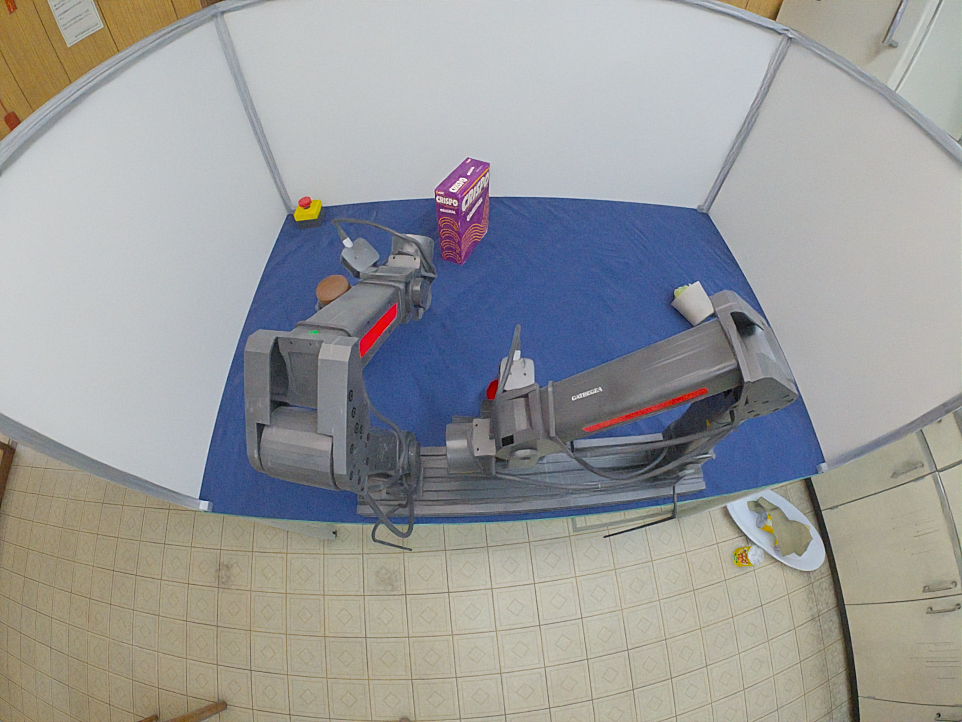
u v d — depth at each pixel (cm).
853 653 84.4
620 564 120.0
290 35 61.7
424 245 51.3
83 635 89.7
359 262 53.2
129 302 46.5
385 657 103.4
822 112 55.9
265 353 24.1
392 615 111.0
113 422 42.6
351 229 100.1
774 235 80.4
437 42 67.9
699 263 96.0
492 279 90.3
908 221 42.1
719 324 27.6
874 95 41.4
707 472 66.2
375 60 70.3
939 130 29.7
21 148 22.8
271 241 95.9
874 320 53.1
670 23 61.5
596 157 95.8
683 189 103.8
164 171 51.1
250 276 85.7
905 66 51.8
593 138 90.5
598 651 104.6
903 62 51.1
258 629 104.5
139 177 45.3
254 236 86.5
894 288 47.6
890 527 82.3
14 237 24.8
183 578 110.4
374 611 111.4
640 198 107.9
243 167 77.6
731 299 27.3
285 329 82.4
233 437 68.6
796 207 71.0
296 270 92.1
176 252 57.5
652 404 30.5
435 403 73.6
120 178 41.2
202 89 56.5
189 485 59.4
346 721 90.7
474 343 80.8
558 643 106.6
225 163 69.9
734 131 84.1
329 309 31.8
